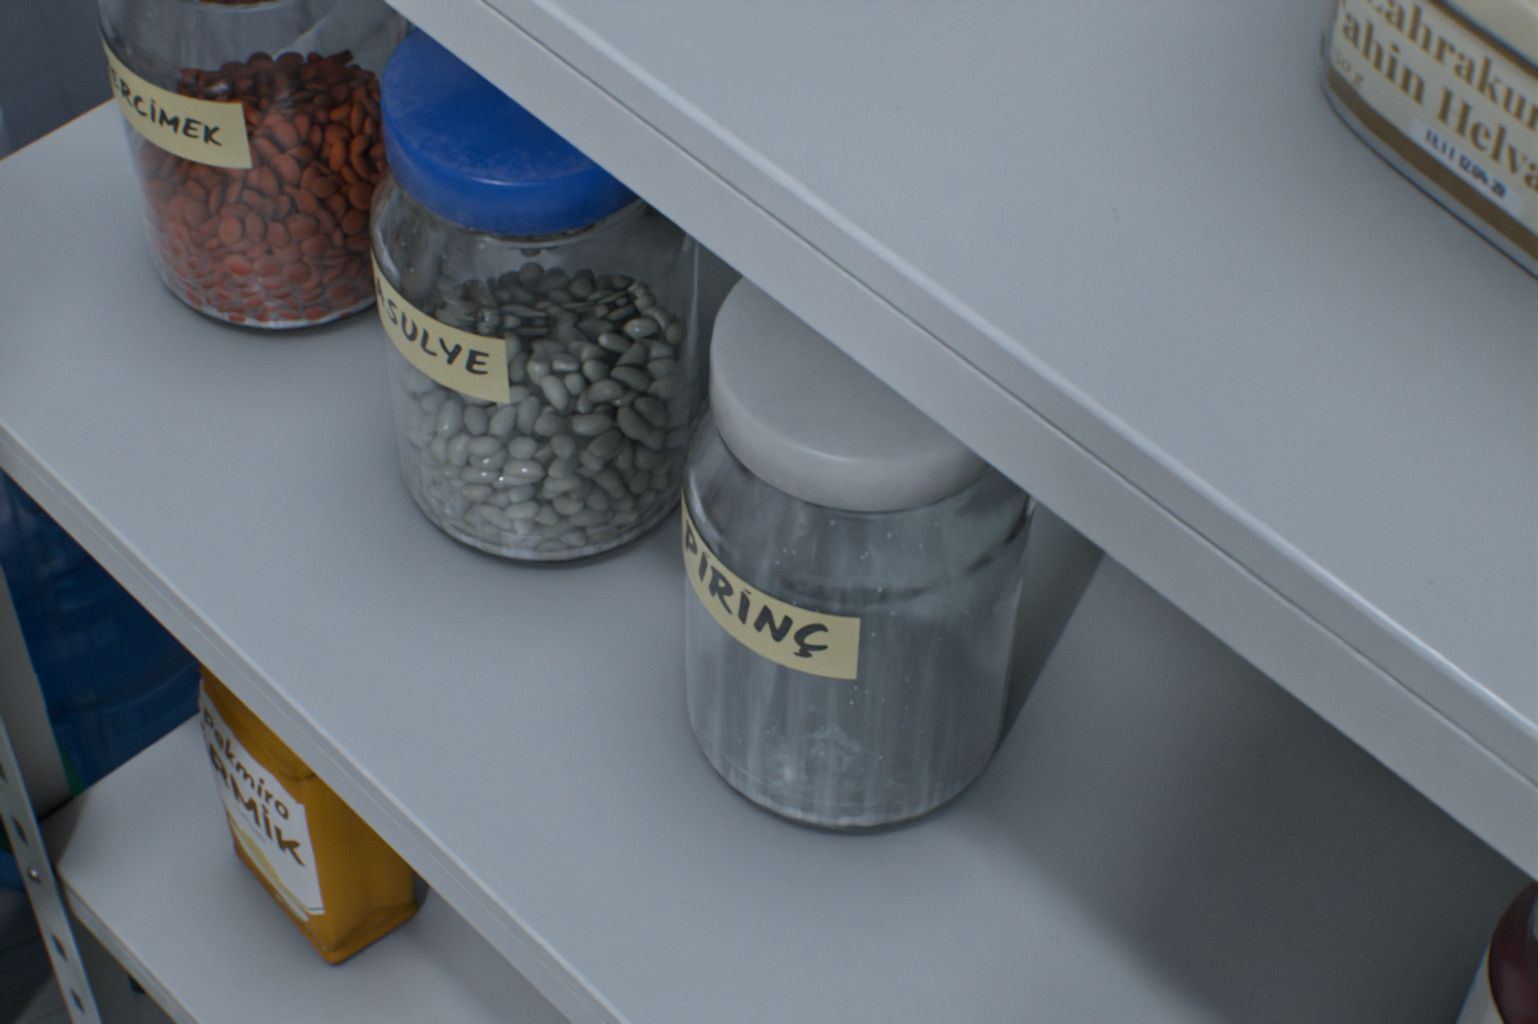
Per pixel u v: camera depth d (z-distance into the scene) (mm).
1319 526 457
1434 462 466
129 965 1275
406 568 921
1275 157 511
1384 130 505
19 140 1866
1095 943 836
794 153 510
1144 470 471
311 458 950
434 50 830
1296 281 491
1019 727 884
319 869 1185
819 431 739
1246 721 887
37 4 1808
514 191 798
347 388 970
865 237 497
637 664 898
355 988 1245
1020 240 497
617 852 853
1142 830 861
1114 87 522
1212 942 837
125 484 941
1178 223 500
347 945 1247
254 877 1280
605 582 918
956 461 742
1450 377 478
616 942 834
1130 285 490
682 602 914
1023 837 859
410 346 859
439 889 877
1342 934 839
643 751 877
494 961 1254
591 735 880
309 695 888
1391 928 840
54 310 991
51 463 947
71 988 1381
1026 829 861
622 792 867
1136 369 478
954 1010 821
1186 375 477
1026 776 873
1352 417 472
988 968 830
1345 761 878
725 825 860
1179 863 854
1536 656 441
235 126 905
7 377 971
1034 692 893
